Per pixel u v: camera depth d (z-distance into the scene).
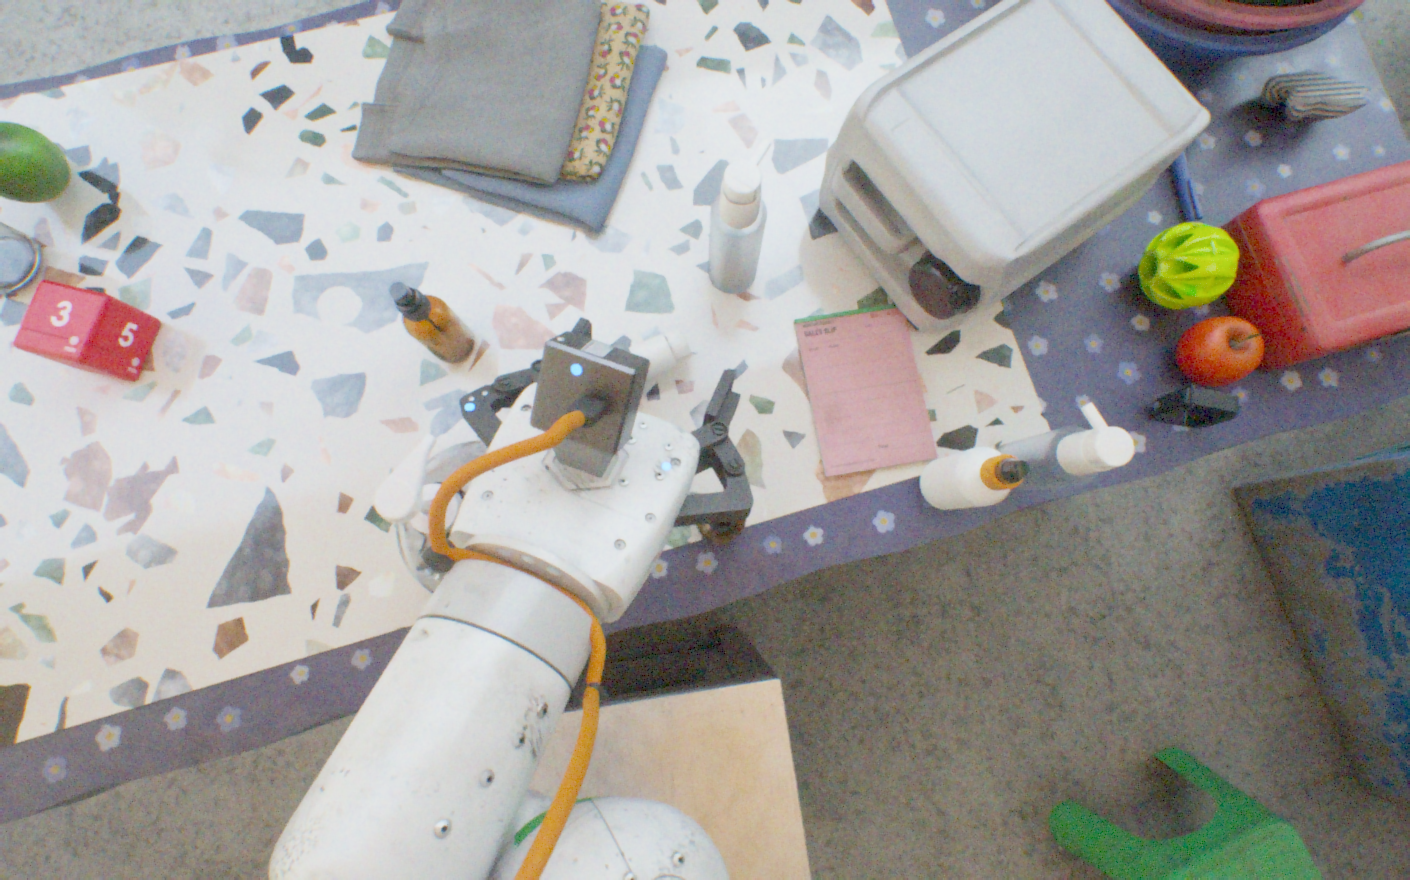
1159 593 1.371
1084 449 0.480
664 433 0.365
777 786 0.616
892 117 0.517
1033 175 0.517
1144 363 0.647
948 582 1.361
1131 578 1.375
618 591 0.320
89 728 0.561
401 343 0.625
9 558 0.581
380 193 0.651
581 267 0.644
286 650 0.575
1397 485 1.091
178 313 0.624
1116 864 1.128
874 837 1.274
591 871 0.226
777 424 0.623
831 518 0.612
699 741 0.621
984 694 1.326
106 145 0.650
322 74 0.671
